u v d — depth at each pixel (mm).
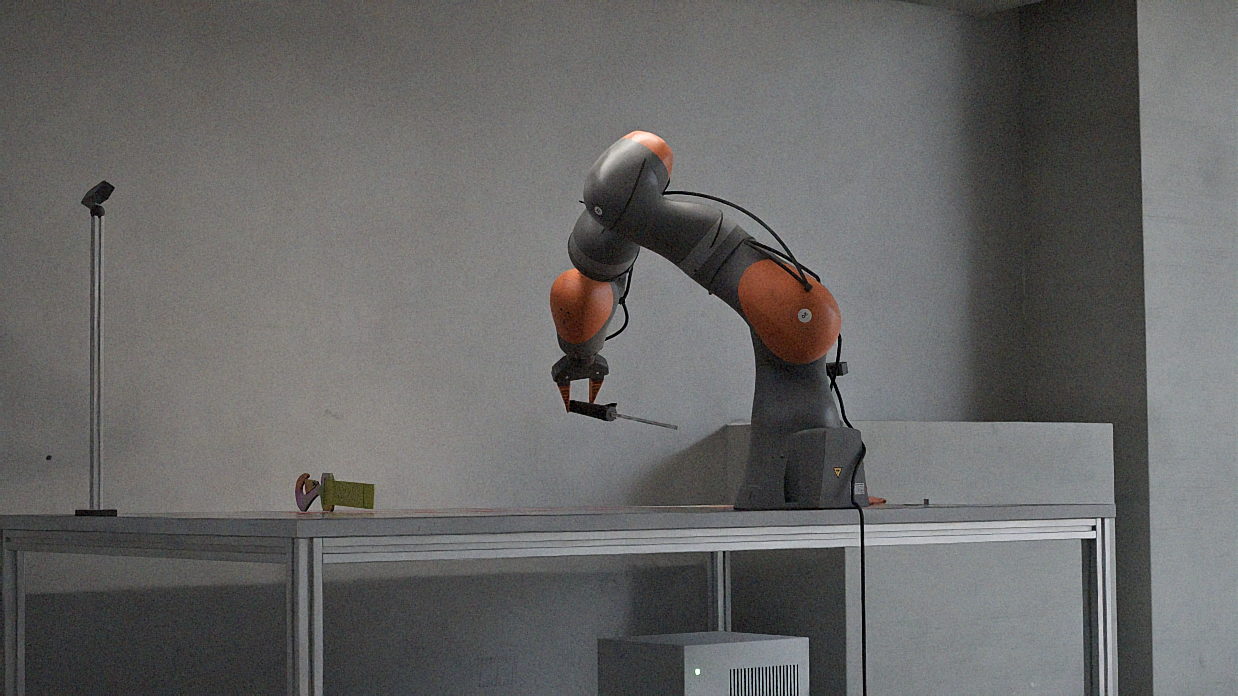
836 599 5496
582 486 5576
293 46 5164
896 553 5579
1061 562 5928
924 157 6337
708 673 4781
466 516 3678
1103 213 6312
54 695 4737
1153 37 6267
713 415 5835
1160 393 6200
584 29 5658
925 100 6352
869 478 5539
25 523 4380
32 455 4739
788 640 4918
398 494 5263
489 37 5486
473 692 5355
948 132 6399
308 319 5148
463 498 5369
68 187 4820
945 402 6332
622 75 5721
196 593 4945
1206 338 6330
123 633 4838
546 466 5516
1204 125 6377
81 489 4800
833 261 6111
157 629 4885
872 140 6222
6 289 4725
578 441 5577
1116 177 6276
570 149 5612
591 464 5596
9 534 4473
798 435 4205
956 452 5721
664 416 5740
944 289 6354
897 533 4270
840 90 6162
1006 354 6488
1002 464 5817
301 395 5127
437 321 5353
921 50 6354
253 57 5101
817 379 4301
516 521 3731
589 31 5667
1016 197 6549
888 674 5541
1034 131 6534
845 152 6160
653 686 4828
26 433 4734
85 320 4826
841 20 6178
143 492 4884
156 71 4957
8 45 4756
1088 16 6376
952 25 6433
